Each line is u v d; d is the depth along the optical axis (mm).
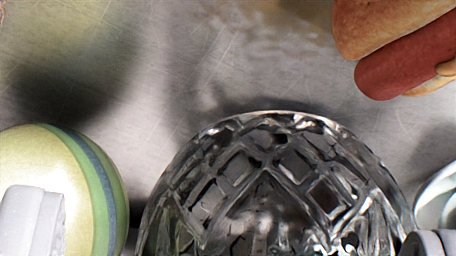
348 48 226
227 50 299
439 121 316
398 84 225
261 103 323
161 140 356
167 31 295
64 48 311
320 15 275
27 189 131
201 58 305
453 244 122
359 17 222
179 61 308
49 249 121
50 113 350
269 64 302
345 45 227
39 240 122
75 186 298
